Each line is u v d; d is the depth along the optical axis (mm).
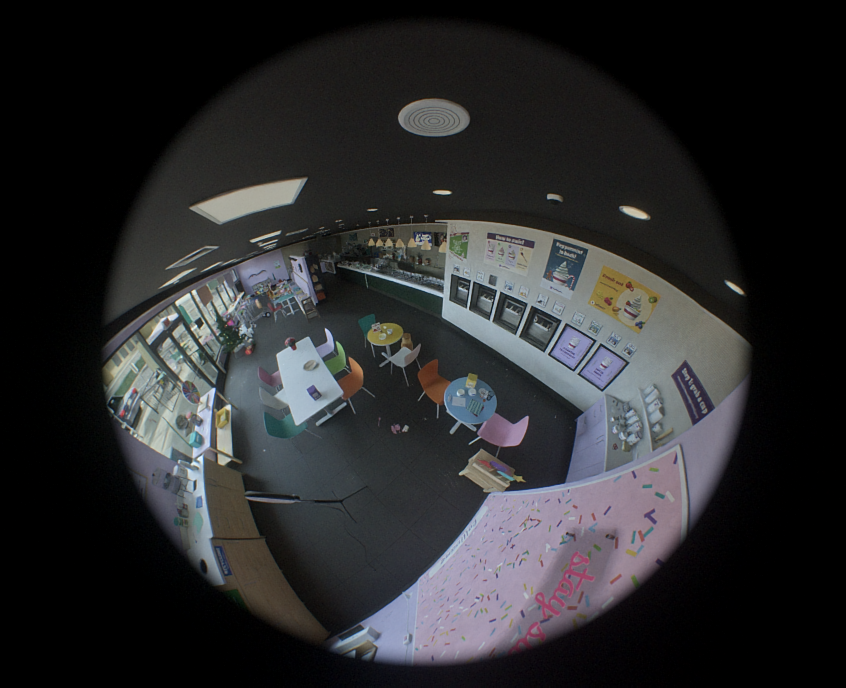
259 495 360
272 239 2639
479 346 3842
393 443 2084
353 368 2482
